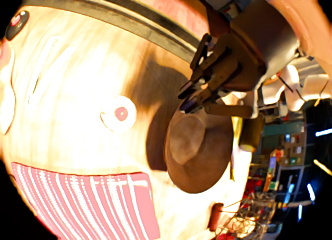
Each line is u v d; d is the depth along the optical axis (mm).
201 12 1544
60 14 97
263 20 55
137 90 170
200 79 157
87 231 52
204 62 135
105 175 117
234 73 101
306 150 1671
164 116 189
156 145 171
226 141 224
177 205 164
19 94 55
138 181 124
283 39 50
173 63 223
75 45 120
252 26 64
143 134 163
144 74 182
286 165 2212
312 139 1559
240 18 74
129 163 141
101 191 96
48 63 92
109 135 135
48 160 73
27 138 57
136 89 170
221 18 3039
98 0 744
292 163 1966
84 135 115
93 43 138
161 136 179
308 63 780
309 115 1958
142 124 165
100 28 146
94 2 754
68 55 107
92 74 134
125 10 929
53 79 97
